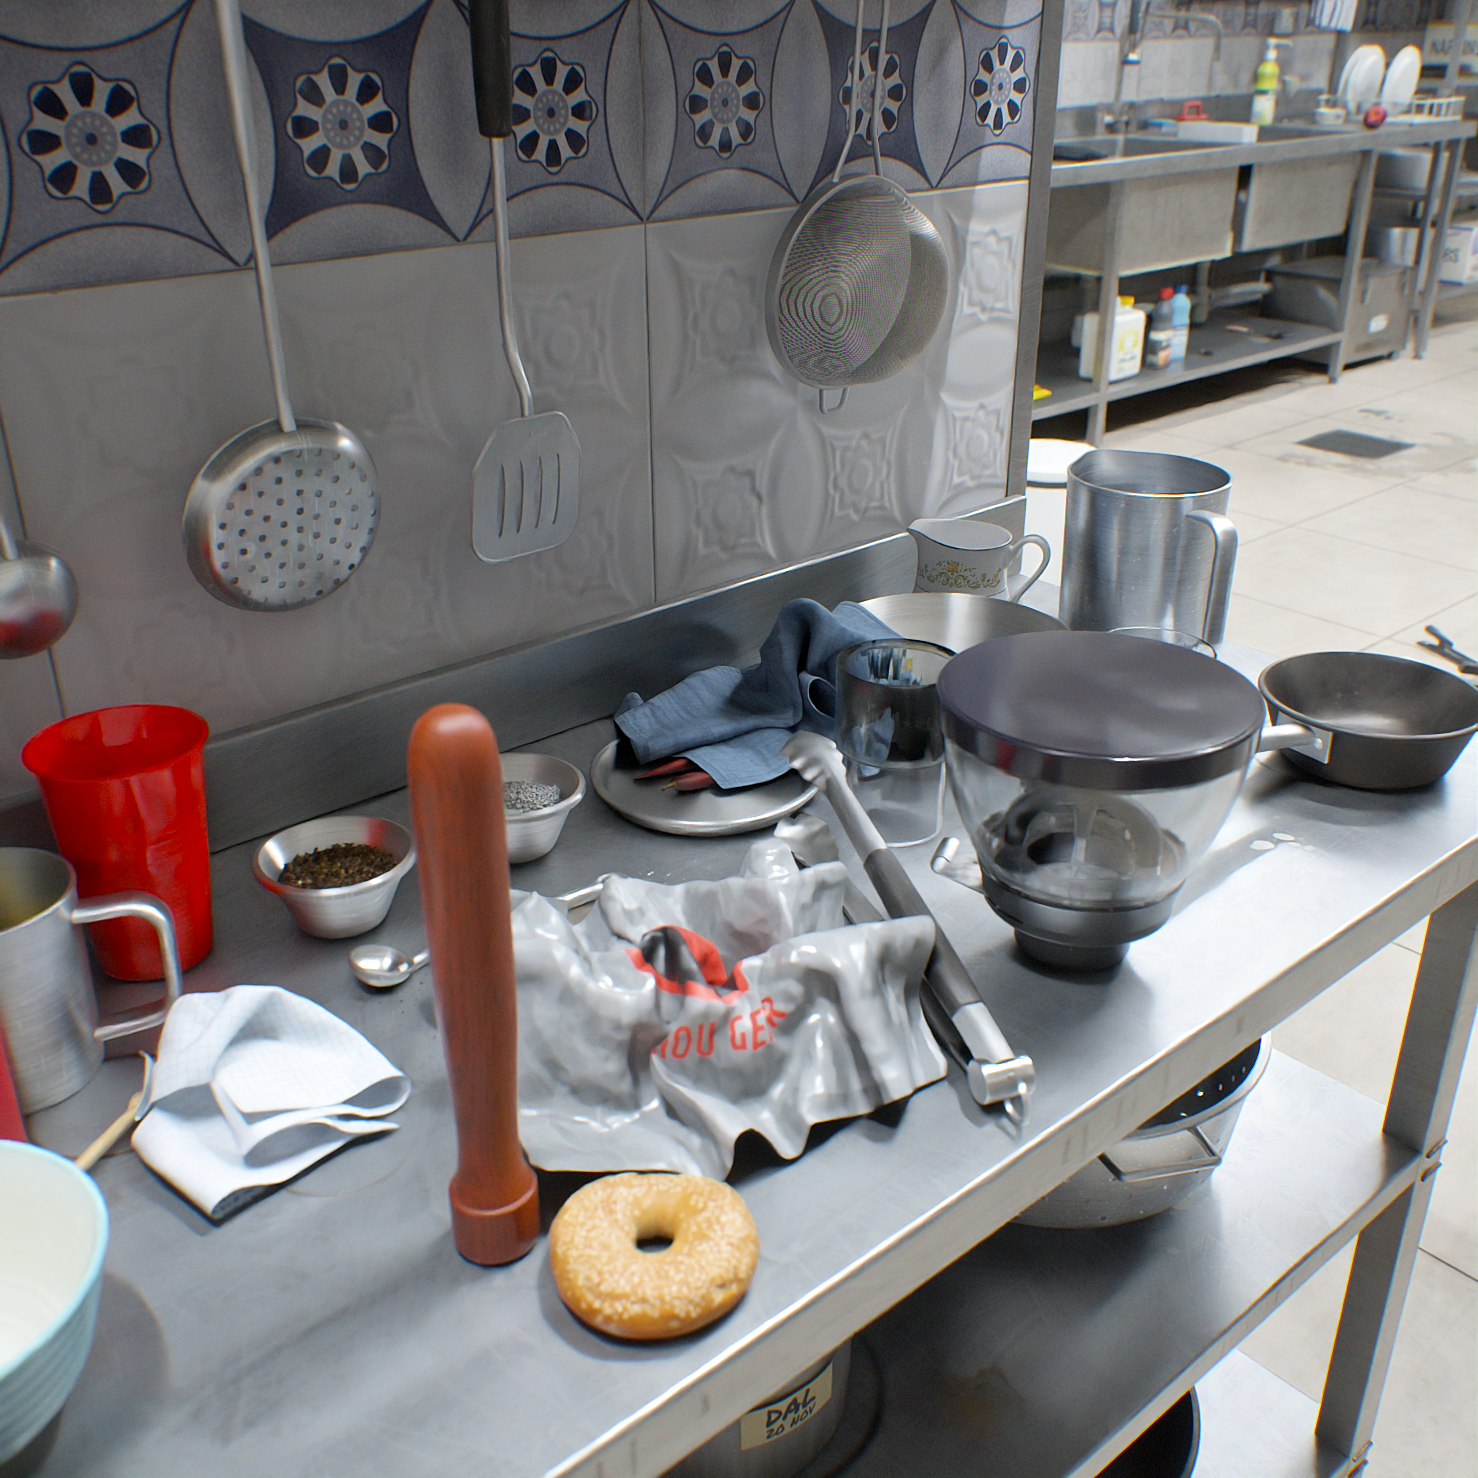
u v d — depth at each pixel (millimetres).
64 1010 755
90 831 807
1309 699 1152
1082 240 4876
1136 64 4916
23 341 842
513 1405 602
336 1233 686
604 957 759
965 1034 772
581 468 1023
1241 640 3576
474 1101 633
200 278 894
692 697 1145
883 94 1194
